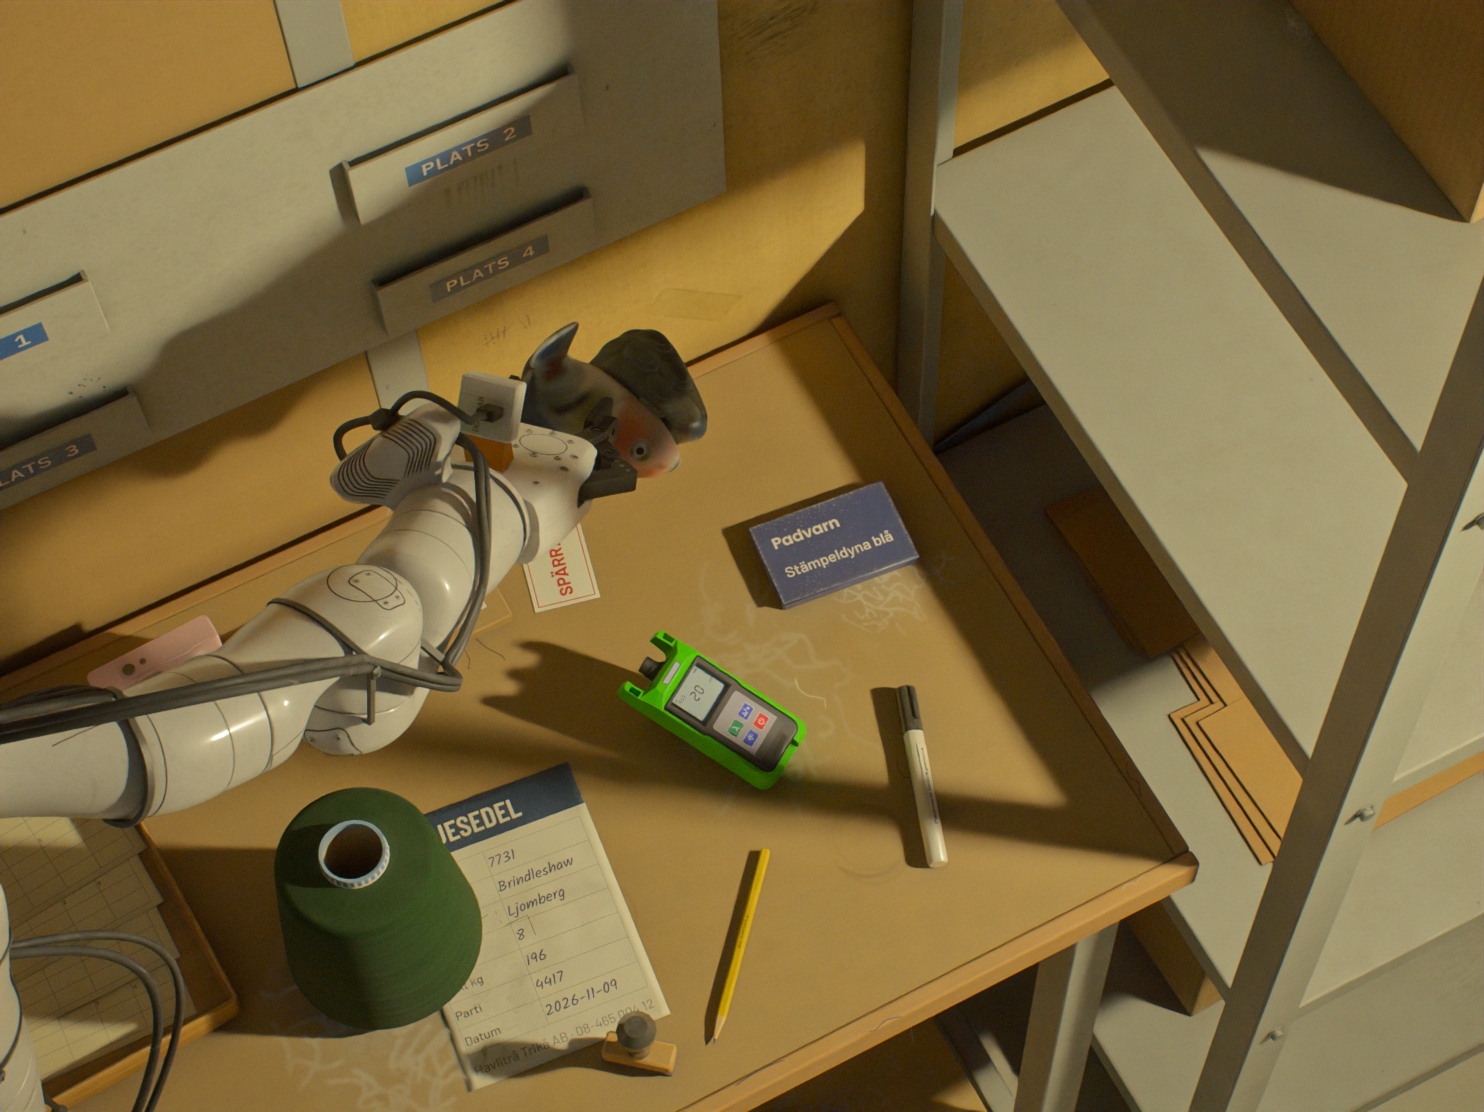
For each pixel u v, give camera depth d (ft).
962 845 7.138
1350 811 6.725
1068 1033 8.231
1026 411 9.038
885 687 7.334
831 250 7.707
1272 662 6.874
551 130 6.588
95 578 7.294
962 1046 9.656
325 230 6.546
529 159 6.695
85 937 5.331
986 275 7.379
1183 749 8.424
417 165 6.454
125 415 6.693
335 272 6.690
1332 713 6.468
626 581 7.485
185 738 4.996
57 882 7.119
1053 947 7.081
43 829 7.185
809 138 7.229
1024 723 7.282
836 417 7.694
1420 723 6.797
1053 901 7.068
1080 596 8.653
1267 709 6.859
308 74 6.125
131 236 6.244
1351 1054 9.640
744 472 7.624
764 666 7.367
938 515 7.555
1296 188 5.820
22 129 5.863
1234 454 7.130
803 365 7.768
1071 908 7.060
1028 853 7.125
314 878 6.547
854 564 7.440
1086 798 7.188
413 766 7.261
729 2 6.628
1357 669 6.228
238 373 6.829
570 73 6.481
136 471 7.003
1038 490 8.819
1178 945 9.439
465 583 5.613
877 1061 9.553
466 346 7.243
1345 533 7.026
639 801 7.207
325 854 6.608
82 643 7.436
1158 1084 9.604
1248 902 8.209
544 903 7.086
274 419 7.101
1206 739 8.408
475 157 6.531
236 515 7.366
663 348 6.492
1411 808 8.290
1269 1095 9.582
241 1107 6.877
